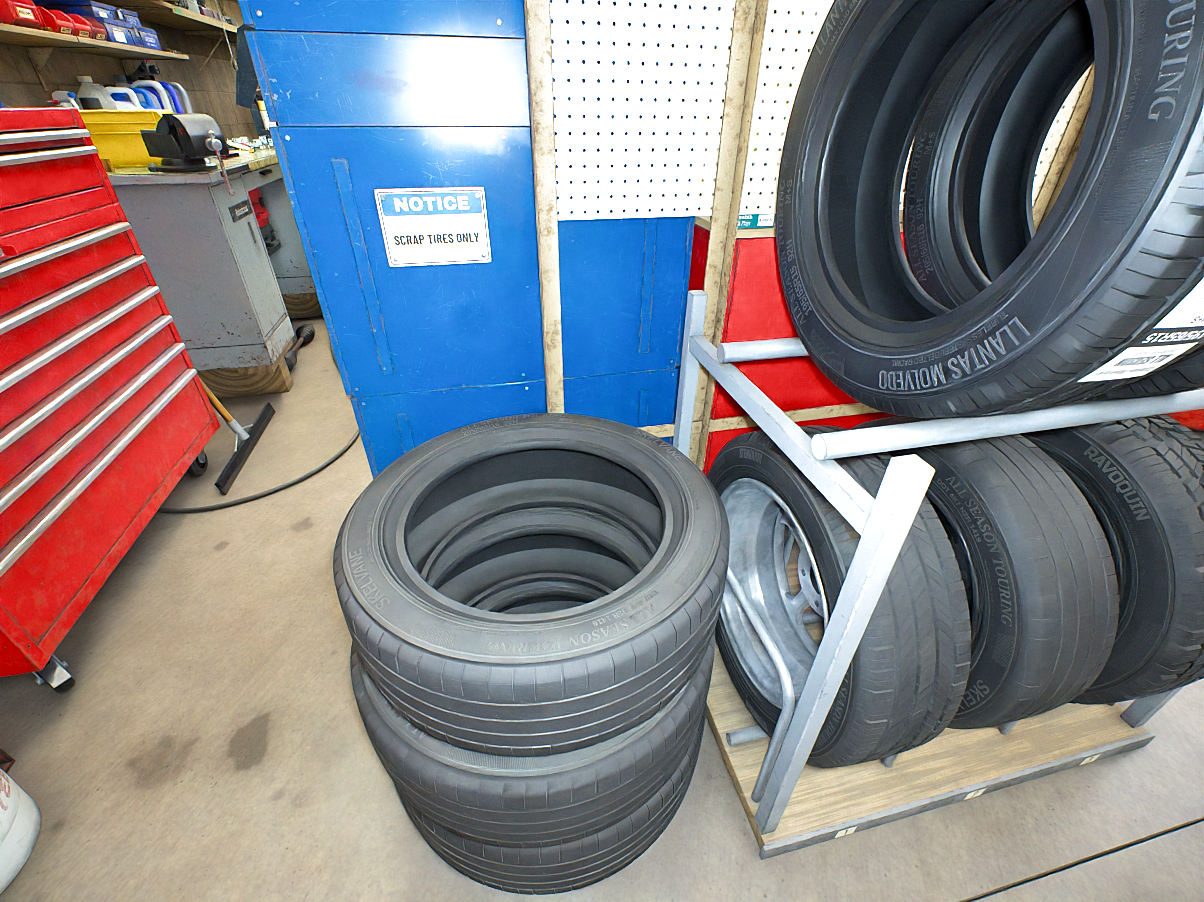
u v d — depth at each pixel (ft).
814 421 4.680
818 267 2.727
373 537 2.505
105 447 4.543
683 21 2.809
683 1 2.762
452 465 3.114
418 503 2.862
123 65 8.682
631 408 4.439
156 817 3.286
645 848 3.052
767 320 4.016
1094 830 3.271
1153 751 3.679
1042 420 2.285
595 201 3.200
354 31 2.766
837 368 2.567
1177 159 1.267
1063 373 1.651
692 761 3.081
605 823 2.535
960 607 2.488
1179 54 1.237
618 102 2.945
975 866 3.112
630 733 2.401
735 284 3.796
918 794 3.322
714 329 3.846
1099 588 2.655
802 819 3.202
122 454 4.716
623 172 3.147
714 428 4.330
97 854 3.118
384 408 3.943
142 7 8.364
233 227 6.763
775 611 3.921
